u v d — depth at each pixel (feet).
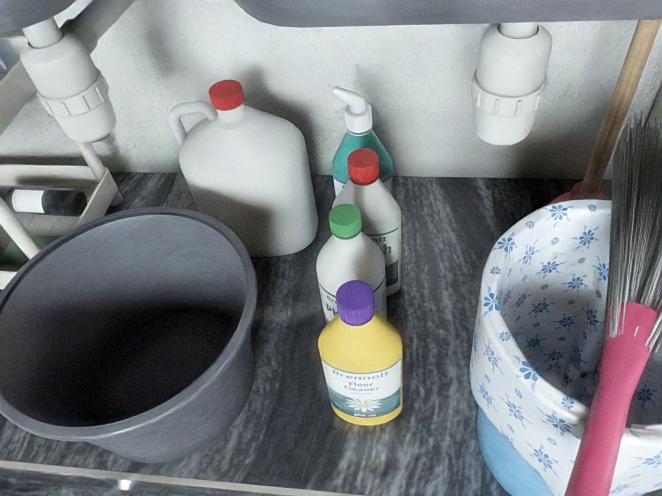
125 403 2.554
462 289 2.817
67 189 3.194
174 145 3.419
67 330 2.489
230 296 2.597
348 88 2.956
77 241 2.413
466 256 2.951
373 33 2.698
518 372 1.441
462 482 2.219
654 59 2.634
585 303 2.099
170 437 2.106
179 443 2.205
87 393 2.563
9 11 0.980
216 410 2.196
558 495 1.628
